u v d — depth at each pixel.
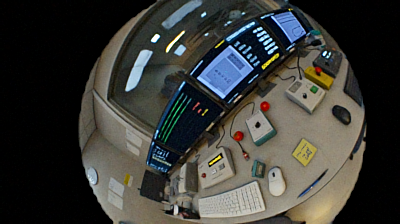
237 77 0.452
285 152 0.301
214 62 0.386
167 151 0.722
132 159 1.038
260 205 0.242
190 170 0.658
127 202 0.465
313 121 0.244
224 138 0.665
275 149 0.343
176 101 0.482
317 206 0.259
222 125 0.759
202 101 0.512
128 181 0.733
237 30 0.272
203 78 0.432
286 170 0.262
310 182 0.164
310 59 0.296
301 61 0.370
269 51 0.353
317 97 0.223
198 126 0.613
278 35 0.267
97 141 0.426
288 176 0.243
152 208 0.751
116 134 0.704
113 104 0.487
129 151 0.938
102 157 0.450
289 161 0.270
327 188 0.283
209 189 0.502
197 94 0.482
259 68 0.424
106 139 0.664
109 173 0.466
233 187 0.396
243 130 0.557
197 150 0.906
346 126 0.094
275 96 0.474
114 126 0.628
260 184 0.310
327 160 0.144
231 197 0.343
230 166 0.441
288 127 0.337
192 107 0.524
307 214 0.289
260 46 0.335
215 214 0.337
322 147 0.180
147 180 0.873
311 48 0.276
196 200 0.525
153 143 0.644
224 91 0.494
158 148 0.686
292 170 0.243
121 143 0.815
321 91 0.206
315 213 0.220
